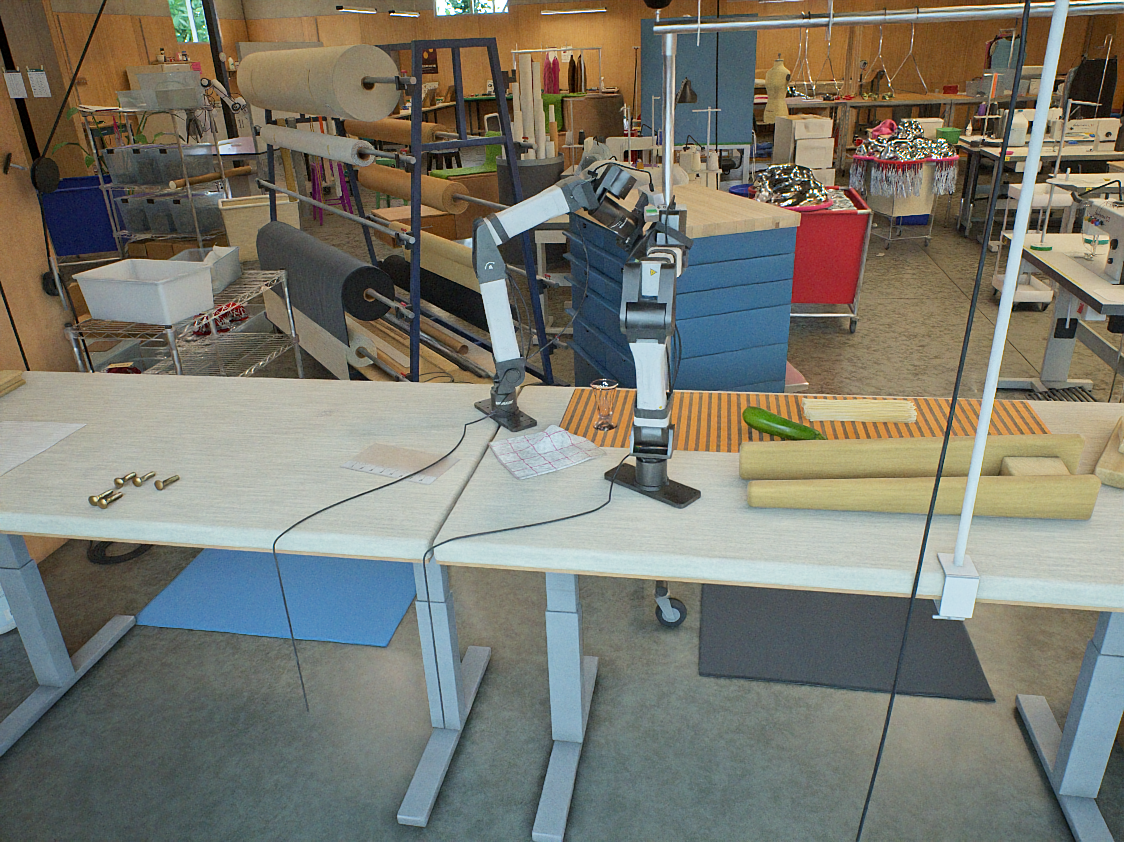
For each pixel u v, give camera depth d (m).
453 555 1.519
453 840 1.940
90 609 2.828
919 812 1.957
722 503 1.599
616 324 3.159
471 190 7.396
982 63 14.928
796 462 1.632
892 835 1.904
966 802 1.977
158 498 1.711
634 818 1.975
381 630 2.648
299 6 16.639
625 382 3.171
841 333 5.121
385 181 4.830
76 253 7.307
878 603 2.669
